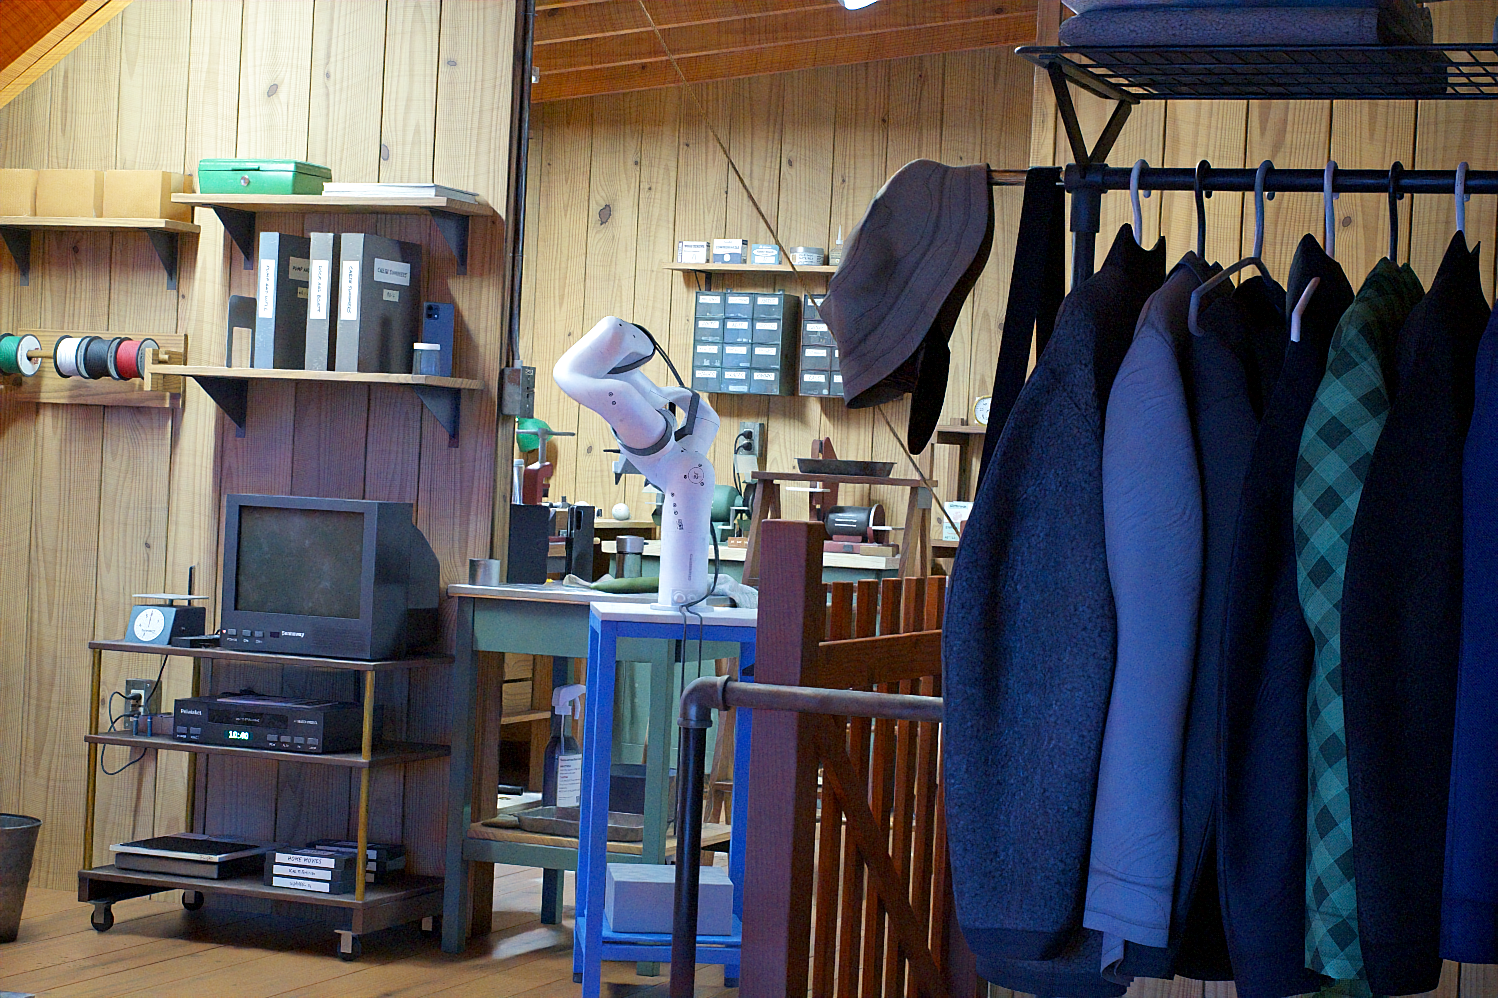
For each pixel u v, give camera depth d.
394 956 6.243
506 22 6.519
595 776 5.671
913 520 7.609
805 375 9.673
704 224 9.965
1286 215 4.797
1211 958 3.180
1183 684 2.998
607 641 5.669
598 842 5.674
